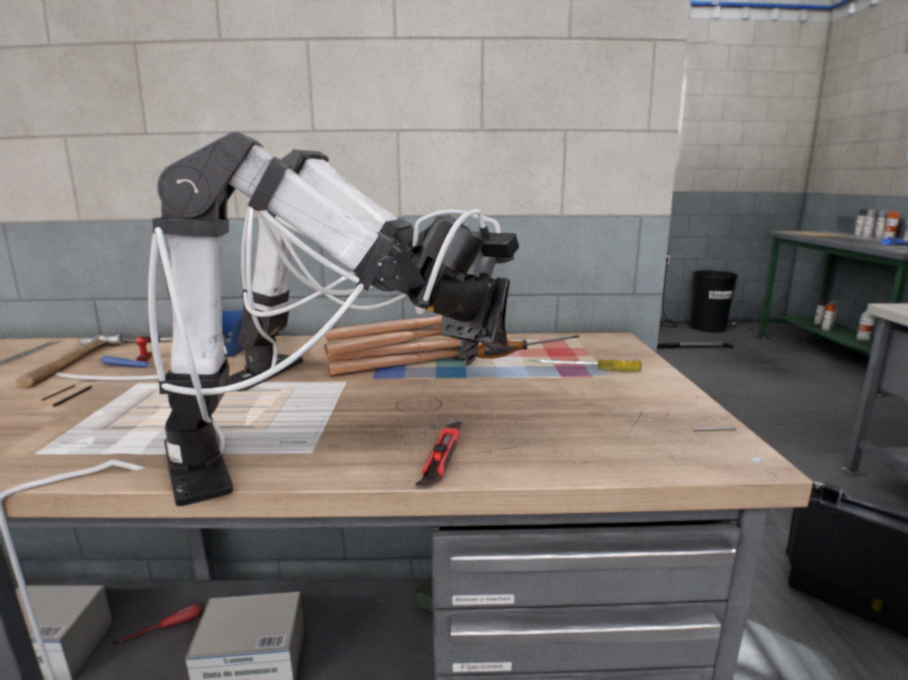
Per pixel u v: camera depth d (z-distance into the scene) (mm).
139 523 764
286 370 1151
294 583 1534
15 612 828
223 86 1241
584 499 711
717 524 779
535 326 1424
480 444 824
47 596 1307
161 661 1271
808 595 1718
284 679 1190
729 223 4867
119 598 1468
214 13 1197
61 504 699
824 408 3156
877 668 1442
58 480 716
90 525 763
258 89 1245
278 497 701
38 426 883
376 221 925
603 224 1351
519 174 1313
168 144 1275
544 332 1429
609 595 794
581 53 1238
